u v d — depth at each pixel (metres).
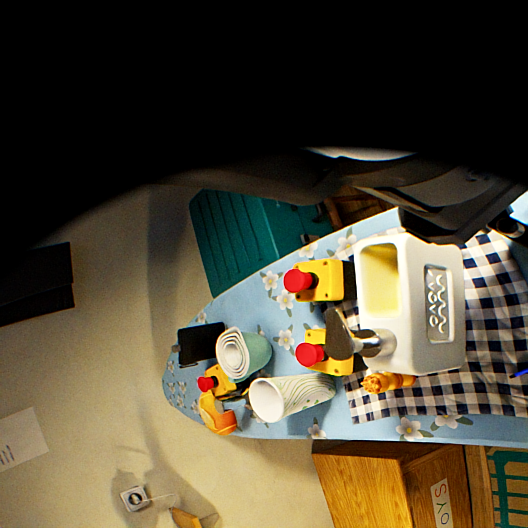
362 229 0.353
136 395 1.024
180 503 1.205
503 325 0.331
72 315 0.799
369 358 0.351
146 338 0.986
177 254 0.933
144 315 0.954
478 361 0.380
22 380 0.767
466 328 0.364
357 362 0.473
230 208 0.674
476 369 0.388
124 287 0.871
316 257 0.429
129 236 0.791
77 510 0.977
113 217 0.712
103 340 0.897
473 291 0.327
